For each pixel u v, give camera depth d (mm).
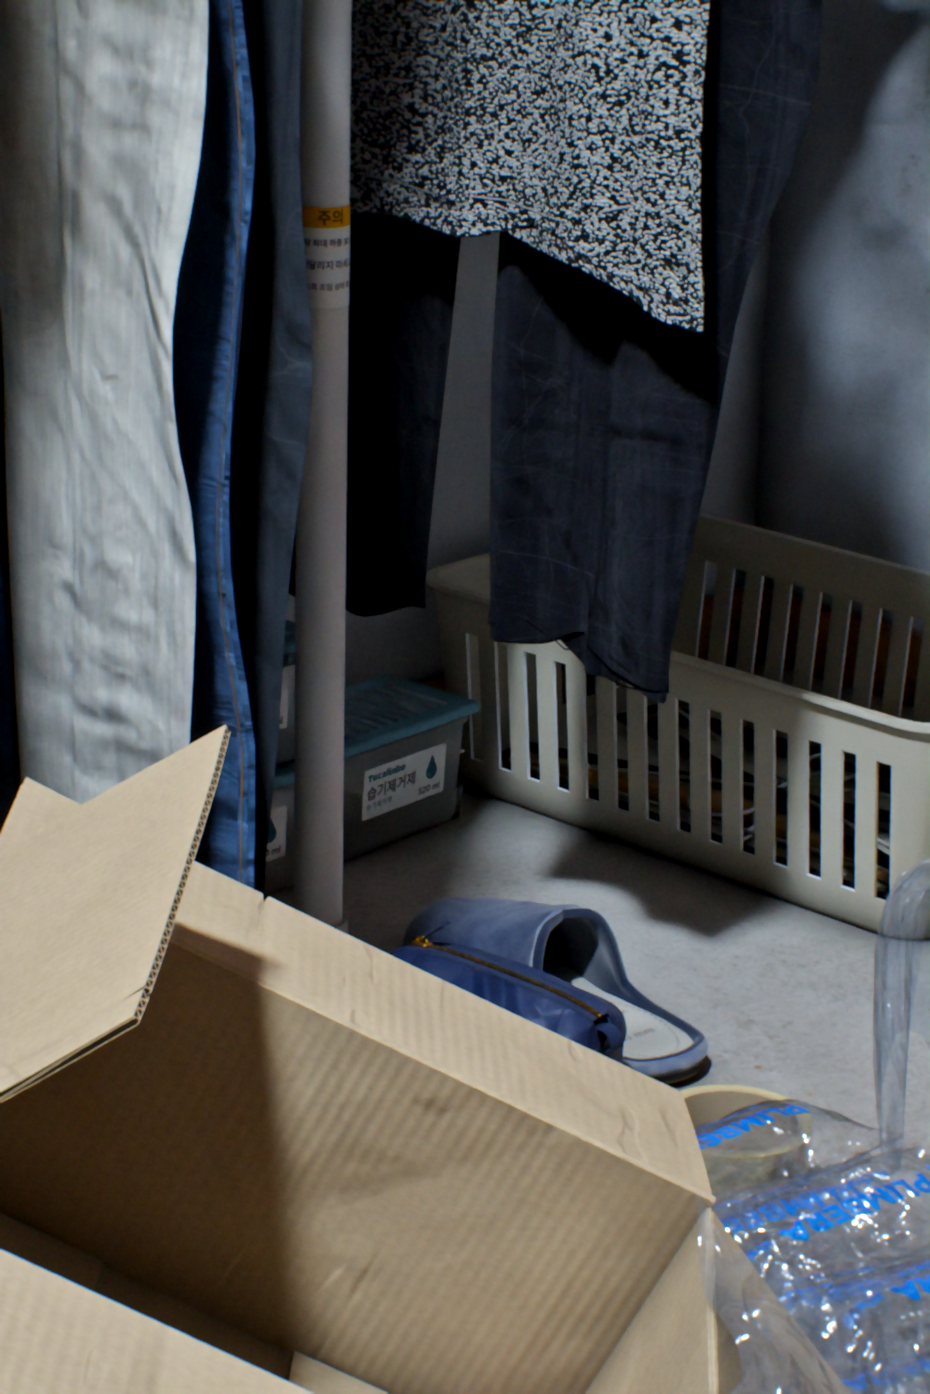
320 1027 1404
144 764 1670
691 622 2593
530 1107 1418
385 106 1949
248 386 1640
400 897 2220
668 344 1856
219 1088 1419
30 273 1654
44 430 1683
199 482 1629
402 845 2315
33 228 1644
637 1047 1954
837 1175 1832
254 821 1671
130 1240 1455
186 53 1510
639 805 2298
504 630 2020
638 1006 2010
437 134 1932
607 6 1791
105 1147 1436
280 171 1582
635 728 2276
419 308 2032
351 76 1959
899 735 2100
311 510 1922
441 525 2454
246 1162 1434
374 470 2093
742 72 1781
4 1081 1124
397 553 2103
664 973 2104
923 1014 2050
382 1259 1450
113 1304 1142
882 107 2538
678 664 2225
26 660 1740
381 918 2183
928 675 2435
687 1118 1522
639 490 1898
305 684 1961
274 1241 1450
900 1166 1845
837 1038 2012
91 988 1156
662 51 1772
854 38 2544
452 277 2009
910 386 2580
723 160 1803
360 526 2109
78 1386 1079
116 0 1538
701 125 1764
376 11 1935
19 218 1647
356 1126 1423
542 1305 1455
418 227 2014
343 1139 1426
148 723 1659
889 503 2623
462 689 2395
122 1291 1452
